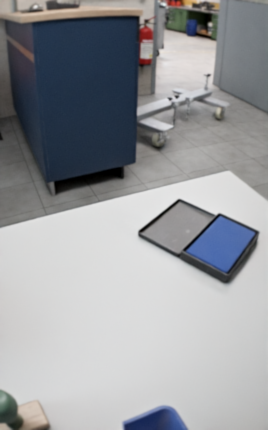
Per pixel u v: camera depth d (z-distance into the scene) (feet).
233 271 1.308
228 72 11.524
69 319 1.150
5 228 1.552
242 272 1.348
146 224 1.556
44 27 4.207
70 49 4.585
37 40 4.281
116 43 4.833
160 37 16.797
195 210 1.682
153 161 7.154
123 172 6.469
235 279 1.316
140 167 6.928
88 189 6.222
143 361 1.018
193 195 1.811
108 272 1.346
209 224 1.545
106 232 1.549
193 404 0.885
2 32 7.918
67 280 1.303
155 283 1.302
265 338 1.074
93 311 1.184
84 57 4.758
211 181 1.935
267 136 8.630
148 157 7.299
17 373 0.953
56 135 5.335
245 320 1.146
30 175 6.621
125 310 1.192
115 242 1.495
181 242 1.486
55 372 0.970
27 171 6.753
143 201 1.755
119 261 1.399
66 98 5.037
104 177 6.579
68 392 0.914
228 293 1.256
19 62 6.097
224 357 1.022
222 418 0.838
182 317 1.167
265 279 1.311
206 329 1.121
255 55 9.918
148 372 0.984
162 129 7.376
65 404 0.879
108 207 1.707
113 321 1.151
